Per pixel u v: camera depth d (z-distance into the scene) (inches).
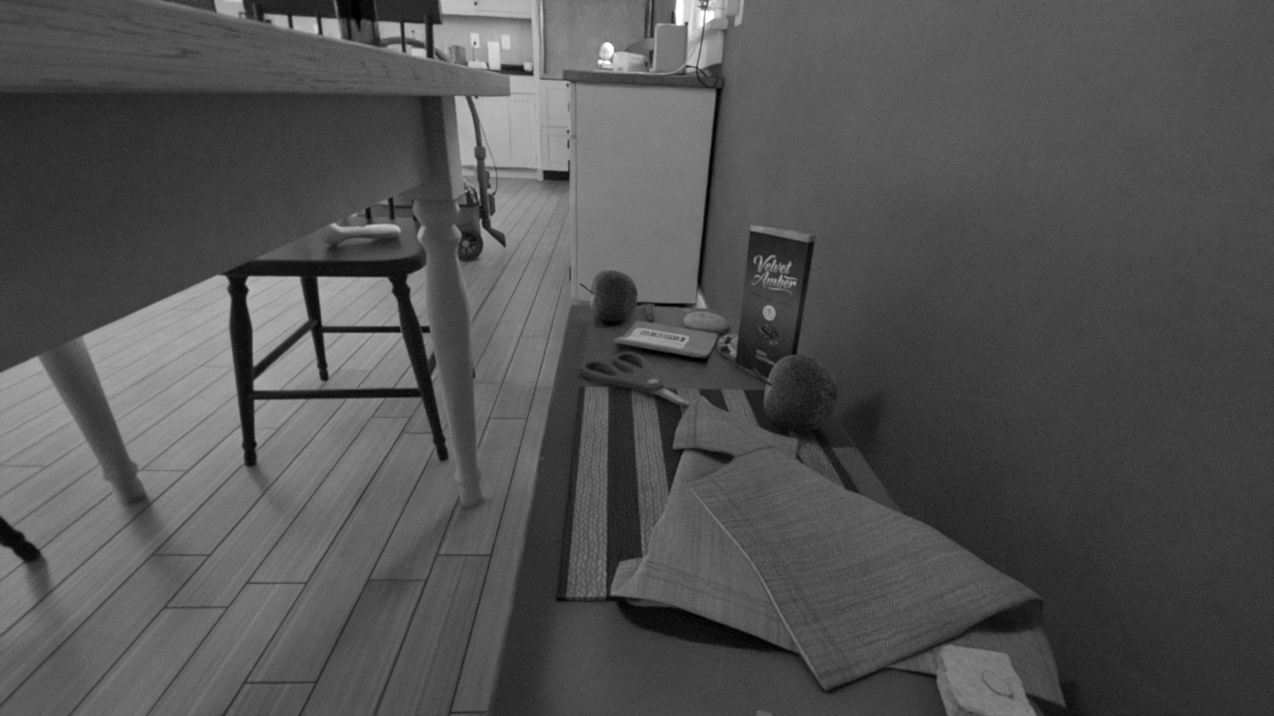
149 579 34.50
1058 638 15.28
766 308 23.20
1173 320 12.36
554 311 80.35
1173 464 12.30
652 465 18.22
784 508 15.54
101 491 41.56
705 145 66.33
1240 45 11.16
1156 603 12.61
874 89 26.69
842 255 29.93
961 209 19.89
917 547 14.40
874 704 11.39
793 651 12.30
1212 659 11.43
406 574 35.75
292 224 17.01
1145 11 13.17
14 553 34.68
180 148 12.52
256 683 28.96
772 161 43.25
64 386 35.47
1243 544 10.92
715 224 65.91
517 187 184.23
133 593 33.52
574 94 63.29
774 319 22.95
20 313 9.18
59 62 6.09
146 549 36.67
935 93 21.65
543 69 180.65
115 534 37.77
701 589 12.59
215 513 39.99
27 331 9.30
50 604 32.58
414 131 27.39
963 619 12.91
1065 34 15.48
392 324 73.26
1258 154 10.81
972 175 19.33
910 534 14.70
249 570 35.48
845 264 29.53
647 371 23.70
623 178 67.70
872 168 26.72
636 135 65.51
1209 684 11.48
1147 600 12.82
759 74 47.62
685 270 73.42
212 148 13.53
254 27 9.38
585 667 11.84
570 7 175.20
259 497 41.73
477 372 61.85
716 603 12.44
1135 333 13.25
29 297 9.32
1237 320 11.11
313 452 47.11
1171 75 12.52
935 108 21.63
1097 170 14.37
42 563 35.25
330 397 43.65
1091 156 14.56
